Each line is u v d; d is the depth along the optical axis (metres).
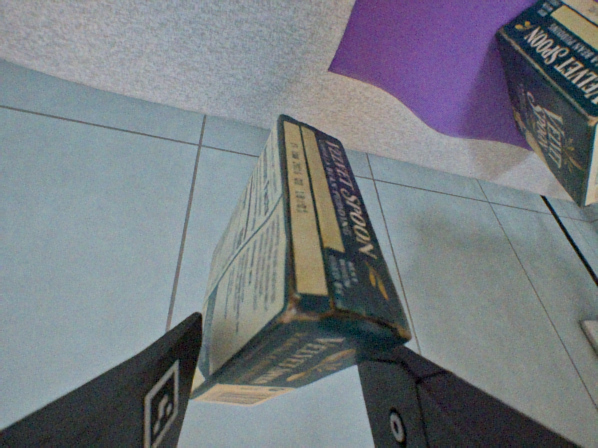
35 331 0.176
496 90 0.192
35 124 0.248
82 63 0.162
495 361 0.292
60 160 0.239
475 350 0.290
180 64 0.165
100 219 0.225
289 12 0.144
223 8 0.140
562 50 0.126
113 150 0.262
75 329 0.183
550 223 0.493
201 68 0.168
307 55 0.164
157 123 0.297
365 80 0.179
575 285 0.419
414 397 0.054
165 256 0.228
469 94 0.194
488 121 0.216
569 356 0.335
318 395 0.214
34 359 0.169
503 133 0.229
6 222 0.201
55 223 0.212
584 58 0.118
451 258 0.351
